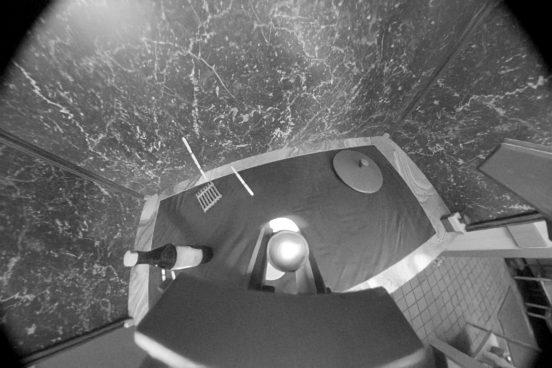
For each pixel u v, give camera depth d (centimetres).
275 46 14.6
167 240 33.8
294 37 13.2
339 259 26.8
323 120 36.7
